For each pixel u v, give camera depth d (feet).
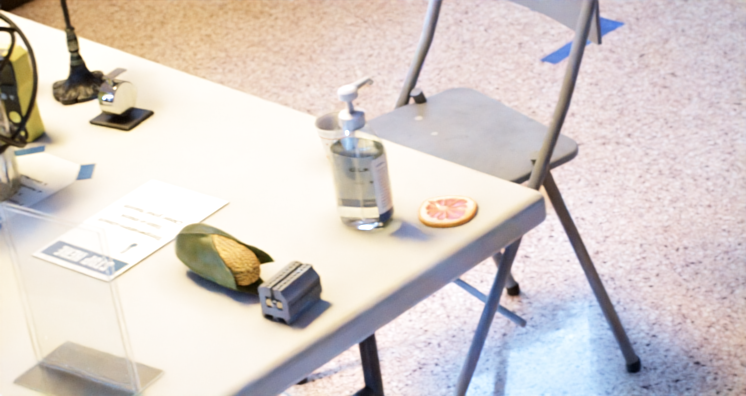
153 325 7.228
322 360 7.042
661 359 10.885
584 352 11.052
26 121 8.088
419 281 7.319
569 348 11.109
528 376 10.914
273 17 16.092
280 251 7.596
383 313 7.215
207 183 8.200
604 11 15.280
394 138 10.441
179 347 7.066
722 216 12.200
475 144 10.248
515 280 11.678
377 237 7.590
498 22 15.370
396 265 7.378
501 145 10.197
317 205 7.892
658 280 11.630
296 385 11.152
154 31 16.172
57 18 16.730
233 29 15.979
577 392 10.711
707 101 13.647
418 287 7.319
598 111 13.739
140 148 8.591
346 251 7.525
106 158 8.548
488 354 11.168
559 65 14.506
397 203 7.815
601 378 10.799
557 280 11.787
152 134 8.702
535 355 11.093
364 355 8.190
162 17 16.423
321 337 7.025
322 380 11.162
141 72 9.337
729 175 12.657
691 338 11.031
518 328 11.369
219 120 8.738
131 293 7.462
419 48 10.759
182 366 6.949
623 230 12.212
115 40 16.113
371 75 14.804
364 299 7.189
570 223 10.153
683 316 11.244
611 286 11.642
